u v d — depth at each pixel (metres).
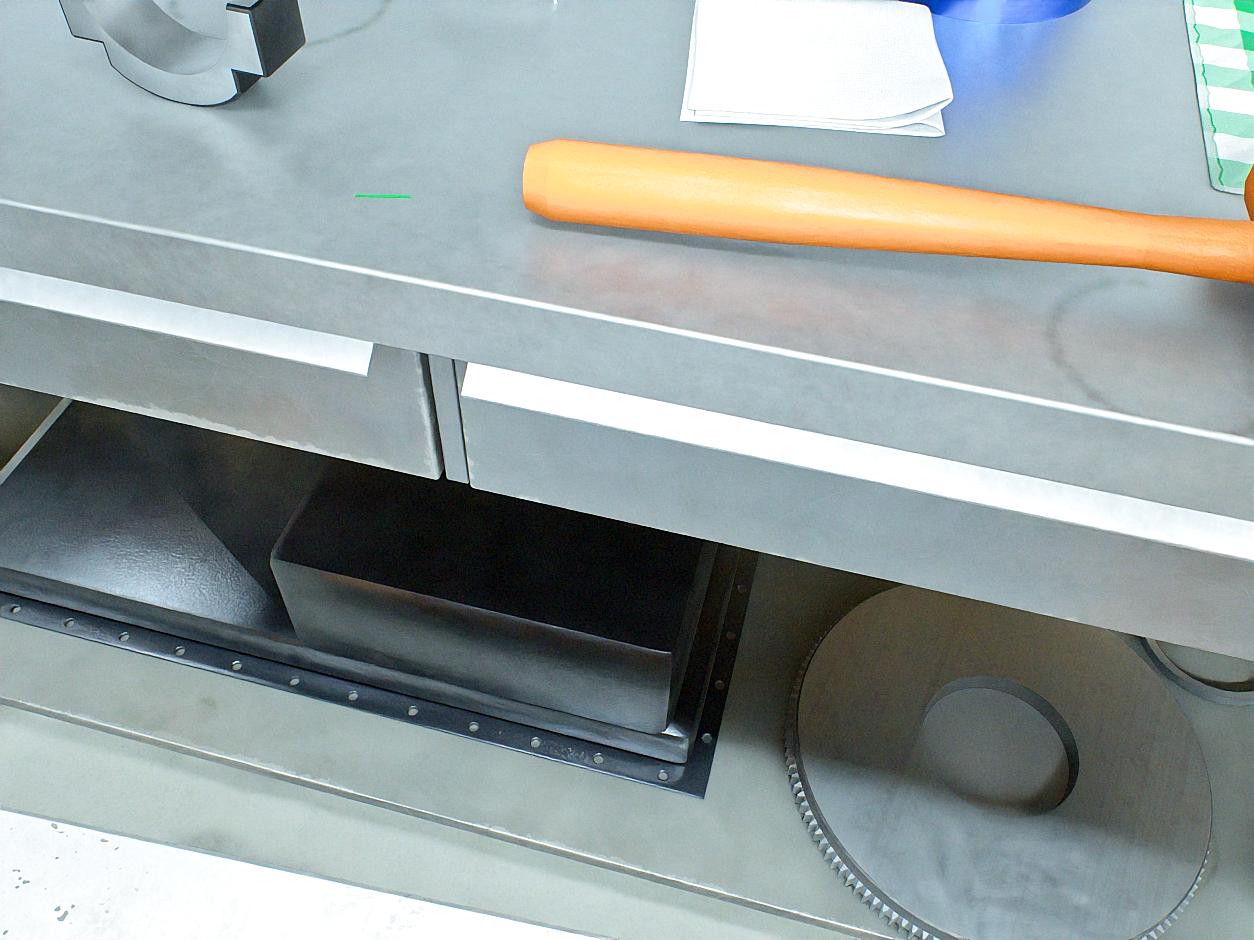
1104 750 1.005
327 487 0.984
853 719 1.020
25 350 0.549
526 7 0.541
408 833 1.181
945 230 0.389
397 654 0.997
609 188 0.401
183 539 1.109
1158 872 0.931
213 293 0.435
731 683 1.085
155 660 1.087
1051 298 0.403
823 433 0.405
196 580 1.076
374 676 1.043
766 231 0.401
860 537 0.489
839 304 0.397
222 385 0.528
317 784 1.008
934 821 0.957
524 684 0.976
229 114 0.471
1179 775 0.991
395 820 1.190
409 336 0.424
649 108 0.482
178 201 0.429
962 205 0.387
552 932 0.263
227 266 0.421
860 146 0.466
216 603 1.059
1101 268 0.415
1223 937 0.934
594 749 1.031
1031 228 0.385
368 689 1.067
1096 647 1.079
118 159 0.447
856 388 0.384
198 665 1.080
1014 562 0.474
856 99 0.481
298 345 0.463
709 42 0.512
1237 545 0.405
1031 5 0.536
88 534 1.110
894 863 0.931
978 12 0.539
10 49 0.503
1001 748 1.025
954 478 0.421
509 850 1.171
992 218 0.386
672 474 0.490
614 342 0.398
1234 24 0.545
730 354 0.387
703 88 0.485
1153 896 0.918
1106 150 0.469
